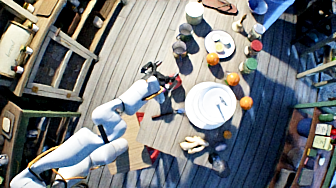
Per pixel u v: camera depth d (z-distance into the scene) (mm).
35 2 986
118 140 918
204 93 666
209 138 867
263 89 1672
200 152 859
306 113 1475
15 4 711
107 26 1886
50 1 946
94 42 1690
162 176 1603
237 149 1599
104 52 1835
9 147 843
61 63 1269
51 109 1501
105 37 1865
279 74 1683
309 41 1596
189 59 935
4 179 809
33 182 287
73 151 337
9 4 668
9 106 887
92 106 1751
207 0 969
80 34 1721
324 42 1239
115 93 1756
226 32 931
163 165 1620
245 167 1564
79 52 1452
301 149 1423
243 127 1628
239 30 931
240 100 886
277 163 1542
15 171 888
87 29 1723
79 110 1754
